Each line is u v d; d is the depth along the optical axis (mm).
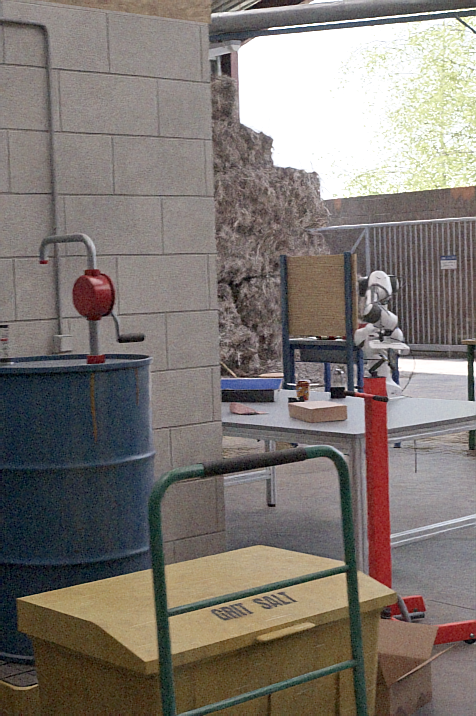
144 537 3979
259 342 17048
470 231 19315
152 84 5571
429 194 20084
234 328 16390
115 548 3883
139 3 5515
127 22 5477
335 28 9719
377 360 6914
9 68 5109
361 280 6729
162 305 5637
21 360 4288
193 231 5740
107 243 5437
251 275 16930
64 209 5293
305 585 3513
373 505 4924
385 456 4927
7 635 3897
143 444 3974
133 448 3927
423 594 5644
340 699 3459
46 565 3822
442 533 6007
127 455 3902
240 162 17158
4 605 3895
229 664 3195
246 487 8582
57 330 5286
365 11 9592
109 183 5436
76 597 3391
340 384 15896
